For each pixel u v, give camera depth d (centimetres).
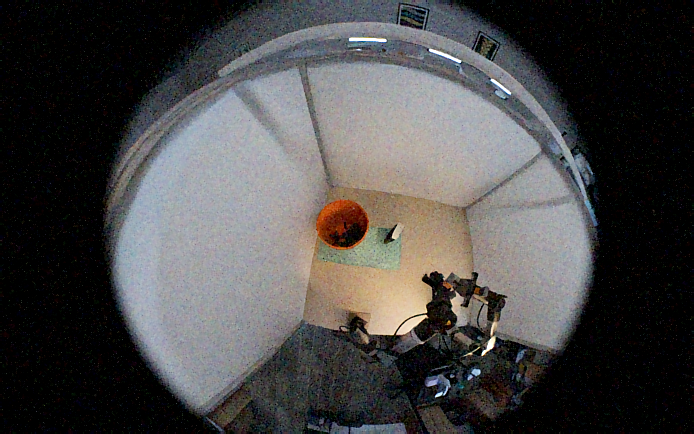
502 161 36.7
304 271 66.4
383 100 34.5
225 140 14.0
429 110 33.1
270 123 24.0
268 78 15.5
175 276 7.4
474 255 73.4
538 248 22.5
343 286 72.6
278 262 40.5
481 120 26.3
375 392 85.2
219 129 11.8
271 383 83.5
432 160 57.3
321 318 64.9
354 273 75.5
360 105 38.2
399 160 63.9
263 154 25.8
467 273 70.5
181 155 7.1
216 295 15.0
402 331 60.0
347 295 70.5
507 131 22.6
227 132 13.7
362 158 67.8
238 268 22.3
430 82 22.7
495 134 27.6
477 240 72.7
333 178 89.9
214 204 15.4
